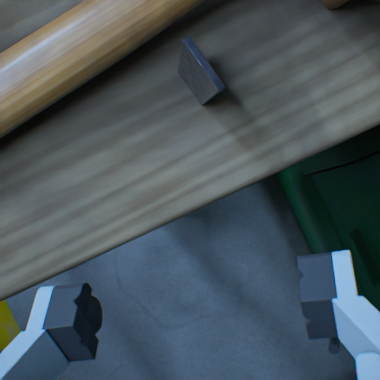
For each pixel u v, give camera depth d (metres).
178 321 1.195
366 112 0.312
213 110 0.309
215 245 1.186
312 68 0.309
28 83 0.276
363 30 0.309
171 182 0.311
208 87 0.228
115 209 0.311
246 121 0.310
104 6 0.274
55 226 0.310
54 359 0.179
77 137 0.307
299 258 0.170
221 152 0.311
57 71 0.277
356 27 0.309
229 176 0.312
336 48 0.309
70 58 0.276
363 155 0.717
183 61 0.249
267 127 0.311
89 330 0.183
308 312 0.162
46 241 0.311
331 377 1.217
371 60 0.310
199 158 0.311
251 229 1.186
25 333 0.174
